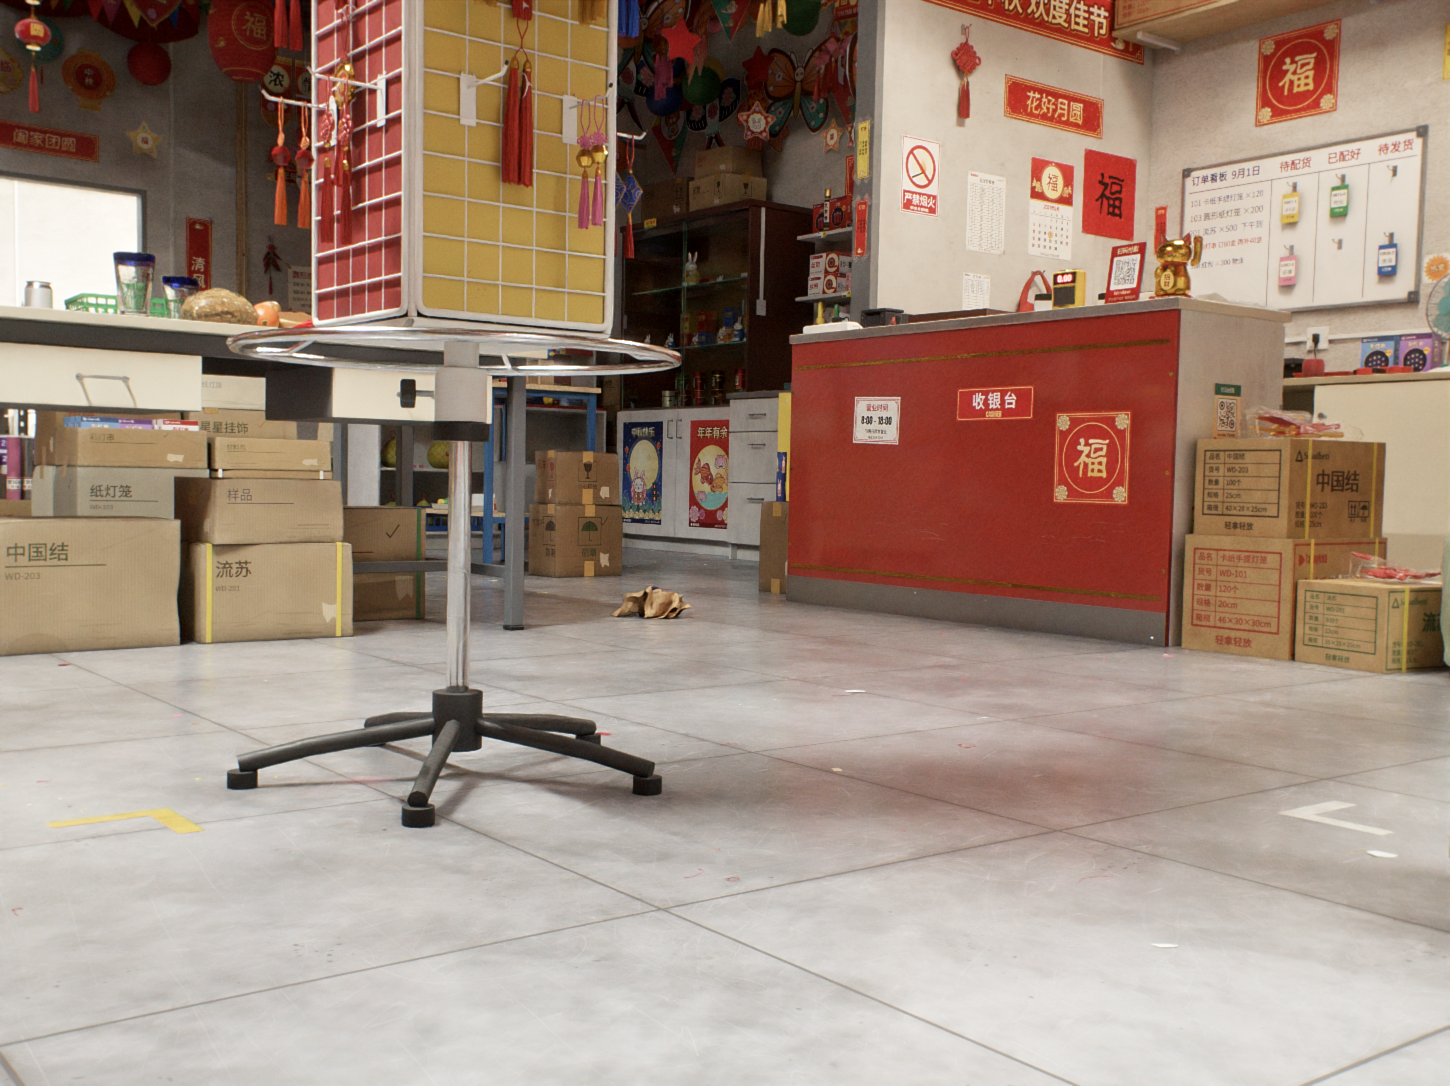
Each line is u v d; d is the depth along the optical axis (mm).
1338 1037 1168
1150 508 3960
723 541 8003
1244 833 1839
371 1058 1083
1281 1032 1175
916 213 5483
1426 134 5359
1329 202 5654
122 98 9156
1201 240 3932
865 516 4834
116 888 1507
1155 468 3946
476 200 1881
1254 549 3740
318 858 1632
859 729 2533
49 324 3265
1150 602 3964
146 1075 1050
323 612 3737
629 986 1242
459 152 1869
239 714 2568
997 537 4386
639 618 4409
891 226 5412
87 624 3392
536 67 1929
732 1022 1166
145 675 3024
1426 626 3519
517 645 3662
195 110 9424
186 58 9376
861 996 1230
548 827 1790
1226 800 2028
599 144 1905
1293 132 5784
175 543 3509
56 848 1660
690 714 2655
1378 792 2108
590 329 1995
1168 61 6226
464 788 2002
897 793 2023
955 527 4519
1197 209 6106
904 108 5420
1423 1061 1125
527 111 1896
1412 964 1352
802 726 2551
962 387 4488
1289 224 5784
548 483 6099
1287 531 3705
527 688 2936
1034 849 1733
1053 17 5882
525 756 2234
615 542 6228
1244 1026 1185
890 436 4736
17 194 11861
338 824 1788
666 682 3059
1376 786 2150
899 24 5383
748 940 1371
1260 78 5891
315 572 3720
